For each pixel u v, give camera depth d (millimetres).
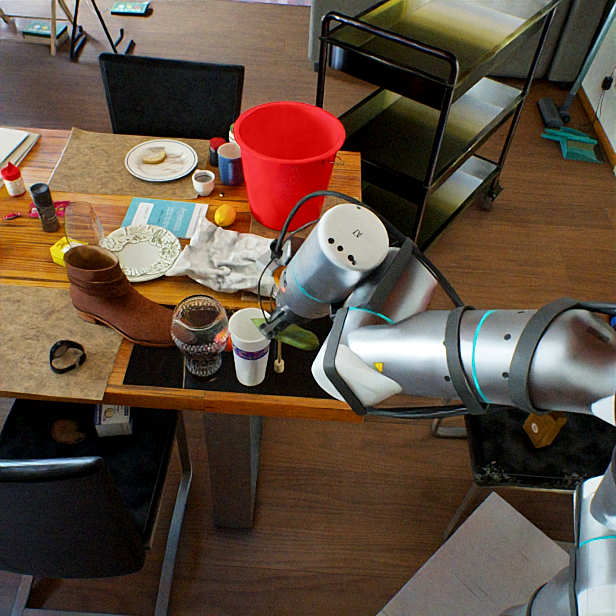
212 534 1907
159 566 1835
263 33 4180
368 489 2031
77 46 3889
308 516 1960
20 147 1881
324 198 1679
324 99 3651
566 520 1994
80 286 1356
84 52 3882
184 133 1989
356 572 1853
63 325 1442
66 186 1781
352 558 1880
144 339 1399
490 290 2669
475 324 678
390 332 748
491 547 1228
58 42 3896
